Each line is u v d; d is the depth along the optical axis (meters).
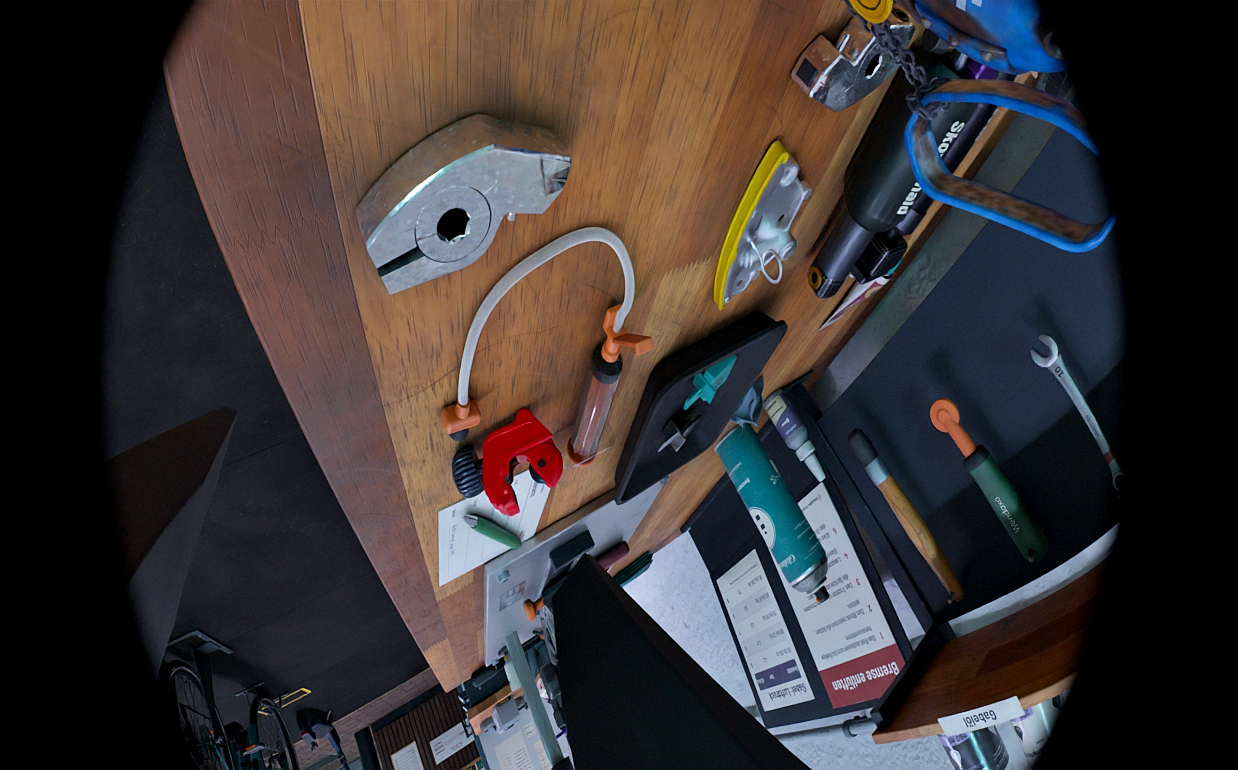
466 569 0.447
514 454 0.281
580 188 0.194
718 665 1.361
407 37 0.119
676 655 0.063
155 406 1.030
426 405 0.236
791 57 0.207
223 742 1.892
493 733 3.072
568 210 0.199
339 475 0.234
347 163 0.133
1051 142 0.351
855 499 0.644
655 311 0.304
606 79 0.164
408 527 0.319
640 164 0.204
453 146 0.138
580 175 0.189
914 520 0.530
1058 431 0.402
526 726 3.145
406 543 0.335
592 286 0.246
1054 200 0.362
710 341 0.373
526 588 0.596
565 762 0.673
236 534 1.563
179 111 0.095
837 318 0.574
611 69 0.162
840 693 0.749
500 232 0.186
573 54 0.150
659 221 0.240
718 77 0.192
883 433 0.586
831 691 0.769
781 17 0.187
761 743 0.053
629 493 0.511
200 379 1.074
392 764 5.292
